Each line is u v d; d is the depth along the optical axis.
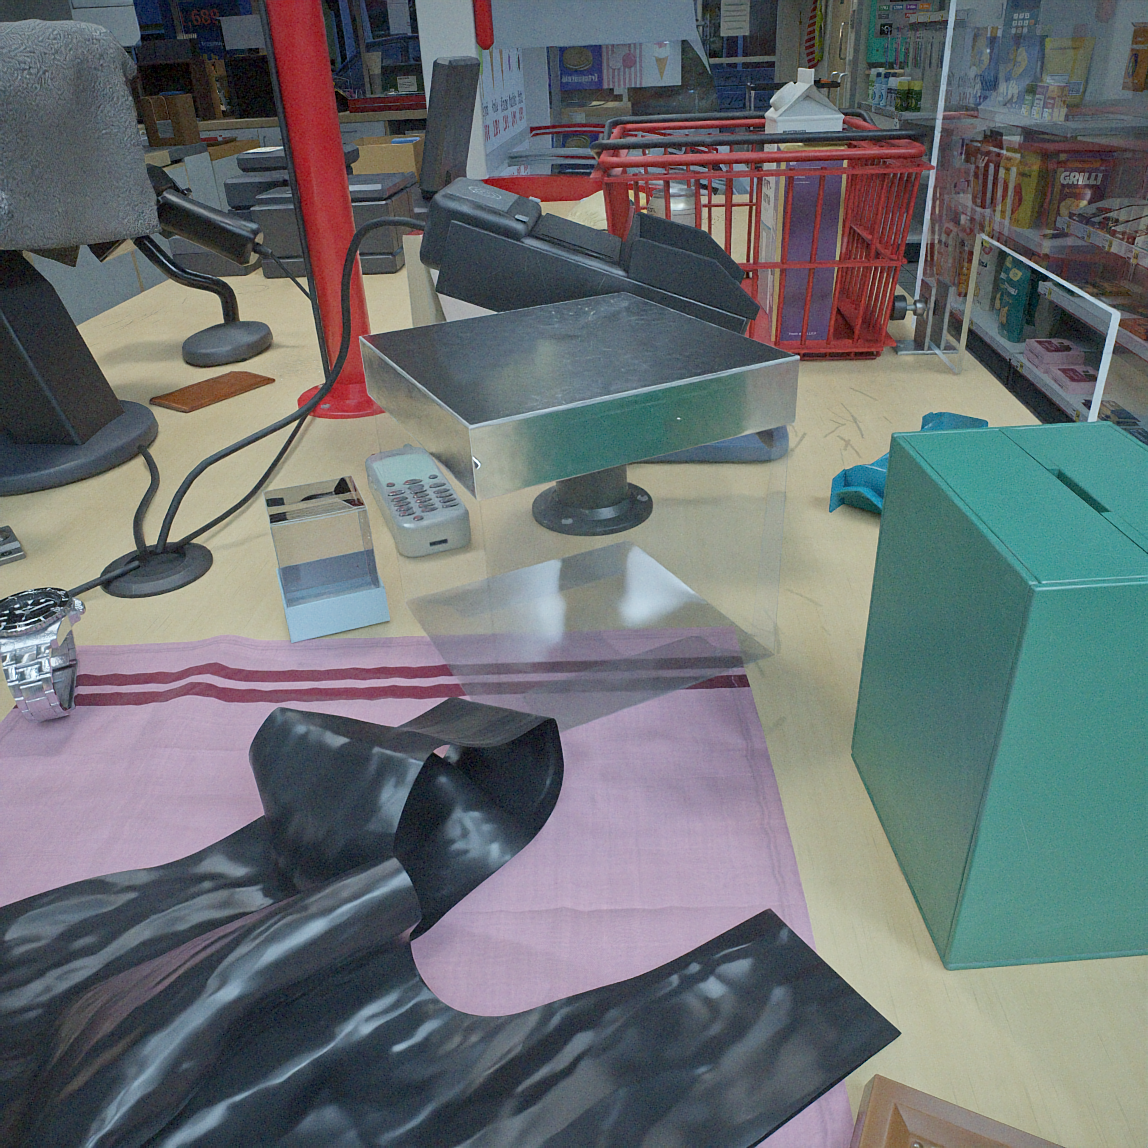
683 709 0.434
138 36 3.501
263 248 0.966
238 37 5.297
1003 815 0.272
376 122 5.398
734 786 0.389
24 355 0.687
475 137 1.870
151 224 0.817
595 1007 0.294
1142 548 0.249
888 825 0.356
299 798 0.332
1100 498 0.276
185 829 0.381
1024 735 0.257
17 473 0.688
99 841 0.376
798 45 9.685
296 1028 0.279
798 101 0.933
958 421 0.645
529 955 0.320
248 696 0.460
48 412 0.708
